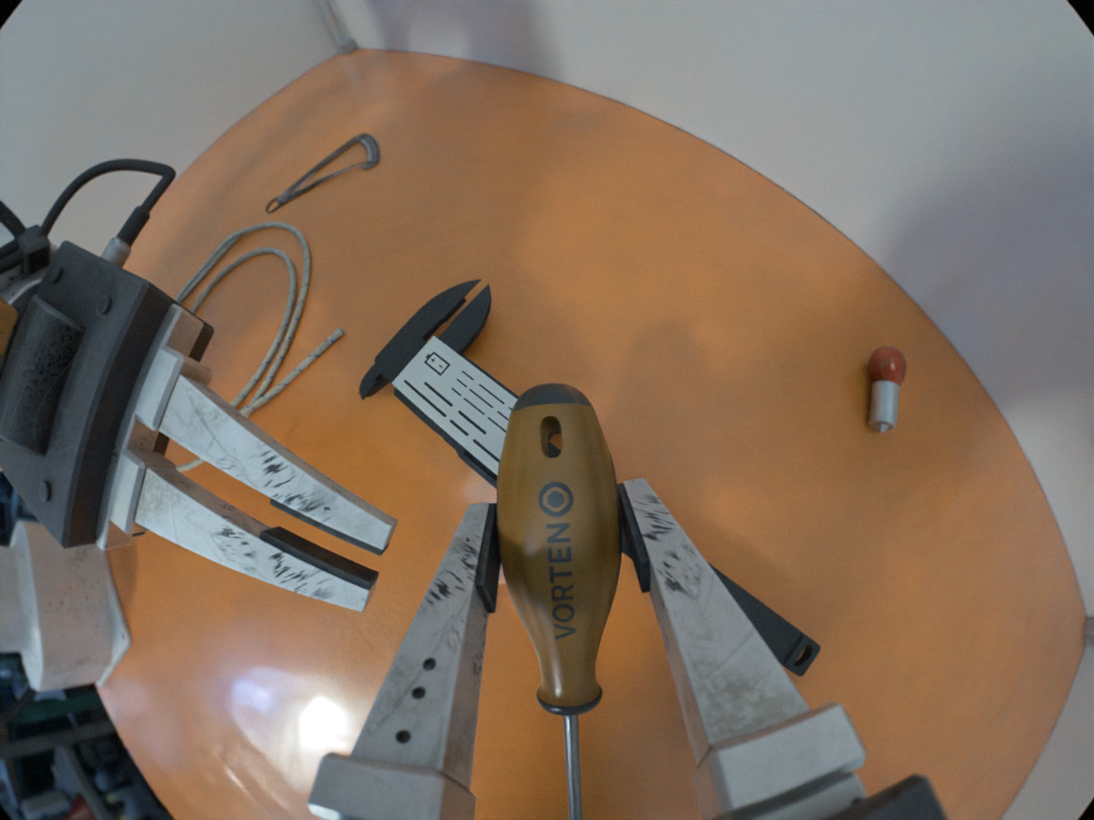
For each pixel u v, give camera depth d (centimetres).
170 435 6.7
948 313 14.3
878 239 15.8
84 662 9.2
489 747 11.9
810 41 9.5
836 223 17.6
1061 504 9.7
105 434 5.6
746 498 14.2
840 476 14.0
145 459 6.5
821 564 13.1
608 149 20.3
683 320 16.5
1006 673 8.4
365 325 17.6
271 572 7.1
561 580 8.3
